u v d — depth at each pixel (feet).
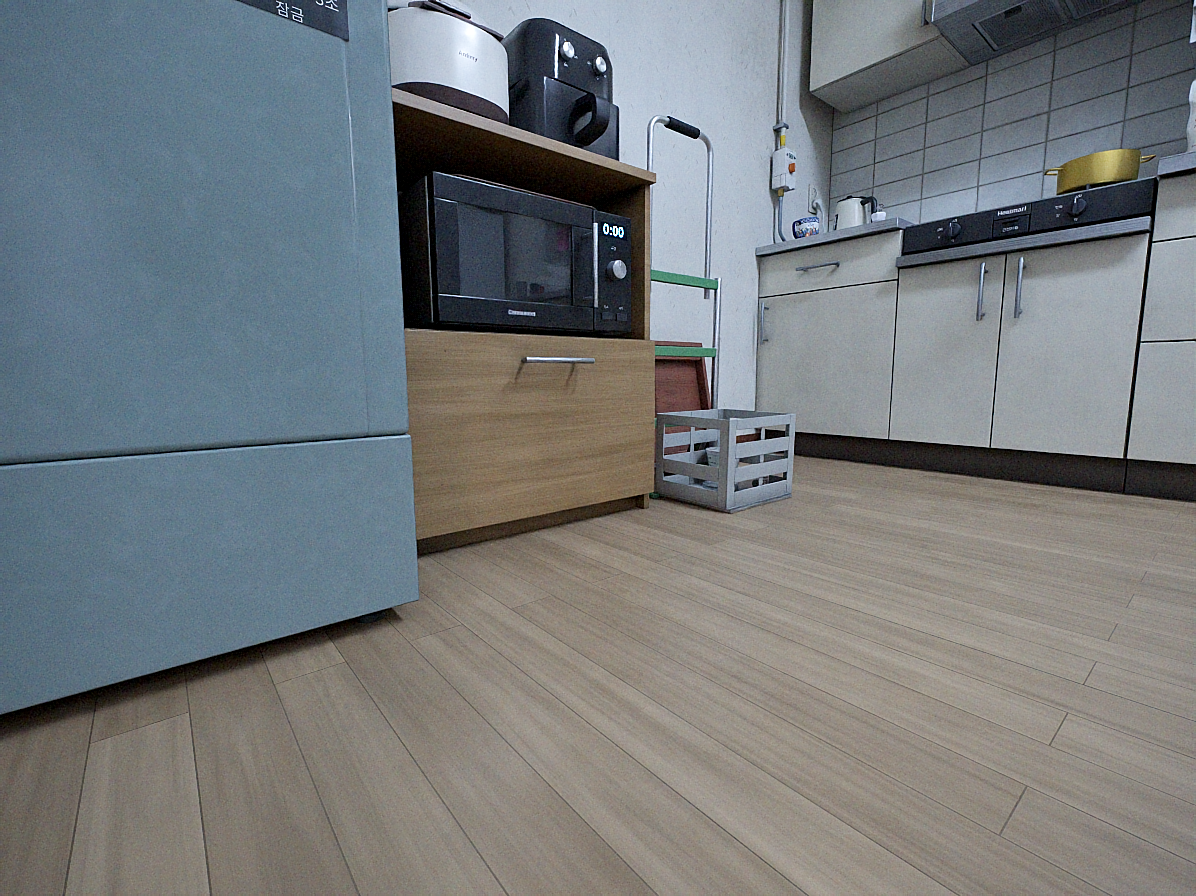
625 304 4.041
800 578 2.919
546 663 2.080
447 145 3.410
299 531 2.093
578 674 2.001
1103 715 1.737
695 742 1.626
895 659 2.087
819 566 3.098
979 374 5.504
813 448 7.176
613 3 5.423
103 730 1.705
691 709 1.787
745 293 7.222
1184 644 2.182
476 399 3.325
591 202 4.560
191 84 1.766
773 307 7.236
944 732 1.662
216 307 1.863
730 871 1.204
